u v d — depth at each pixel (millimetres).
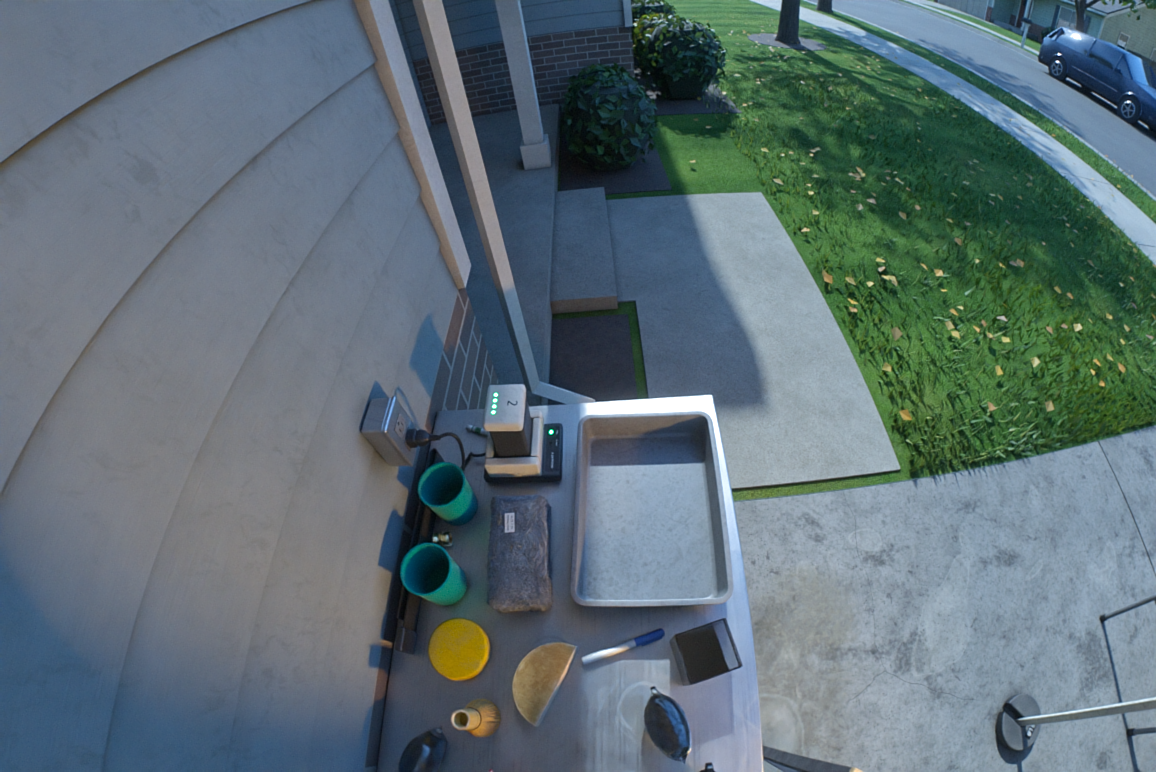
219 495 390
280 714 401
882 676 1078
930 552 1284
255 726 360
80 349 242
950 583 1189
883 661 1108
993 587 1118
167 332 338
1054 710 740
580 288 2357
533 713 563
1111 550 965
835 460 1601
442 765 545
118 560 257
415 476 859
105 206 260
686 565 695
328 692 502
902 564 1291
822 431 1693
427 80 4021
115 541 259
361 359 704
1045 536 1141
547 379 2062
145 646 265
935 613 1145
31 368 200
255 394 460
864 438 1630
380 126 761
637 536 742
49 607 186
